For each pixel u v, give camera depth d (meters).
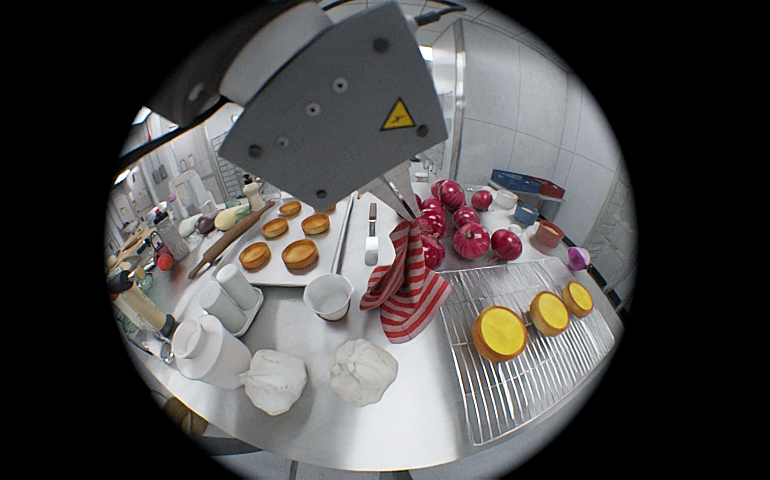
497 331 0.177
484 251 0.305
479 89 1.238
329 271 0.337
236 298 0.230
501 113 1.370
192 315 0.234
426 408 0.144
